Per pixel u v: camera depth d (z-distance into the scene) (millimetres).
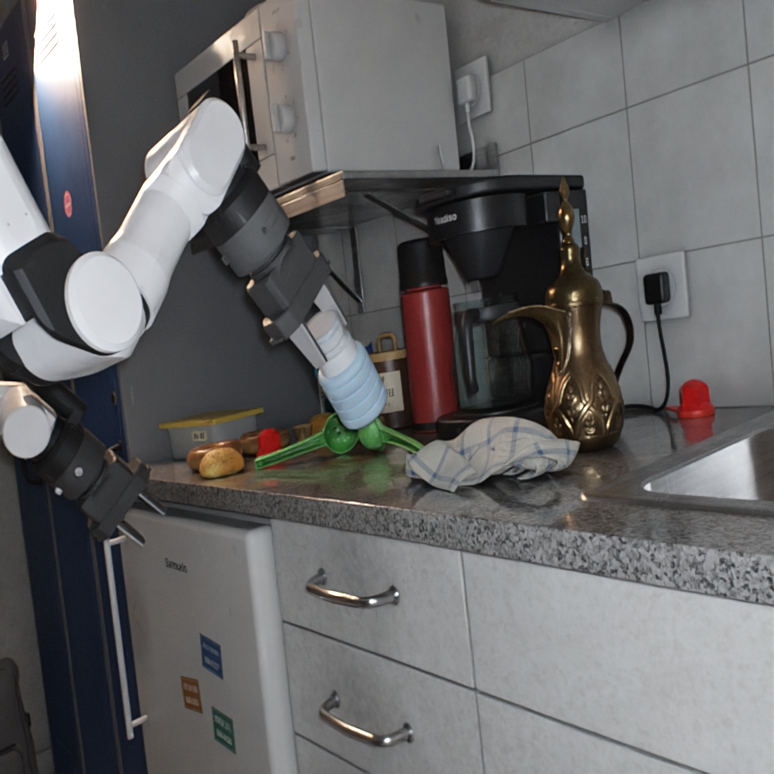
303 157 1347
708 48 1178
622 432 1153
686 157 1223
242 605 1239
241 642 1255
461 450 1014
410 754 1013
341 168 1366
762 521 662
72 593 2110
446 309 1448
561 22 1378
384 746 997
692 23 1192
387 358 1555
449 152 1532
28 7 1841
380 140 1423
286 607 1214
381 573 1016
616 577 688
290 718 1241
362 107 1398
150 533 1493
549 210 1227
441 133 1520
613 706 756
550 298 1059
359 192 1396
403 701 1011
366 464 1232
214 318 1819
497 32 1488
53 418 1199
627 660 738
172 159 858
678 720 703
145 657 1585
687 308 1242
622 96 1295
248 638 1235
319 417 1661
